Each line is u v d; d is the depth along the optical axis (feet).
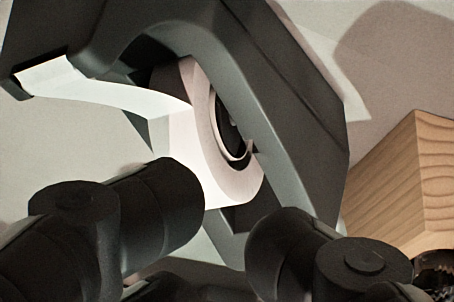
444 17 0.793
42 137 1.143
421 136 0.961
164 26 0.632
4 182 1.320
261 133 0.769
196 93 0.723
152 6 0.591
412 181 0.968
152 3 0.591
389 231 1.023
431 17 0.796
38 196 0.366
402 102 0.960
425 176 0.949
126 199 0.377
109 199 0.367
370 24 0.820
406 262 0.387
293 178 0.810
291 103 0.794
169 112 0.726
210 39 0.673
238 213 0.914
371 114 0.995
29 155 1.206
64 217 0.347
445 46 0.841
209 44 0.681
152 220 0.383
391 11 0.795
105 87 0.607
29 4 0.613
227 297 1.764
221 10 0.679
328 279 0.370
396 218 1.005
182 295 0.437
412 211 0.965
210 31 0.663
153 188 0.393
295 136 0.800
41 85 0.571
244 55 0.712
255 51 0.731
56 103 1.042
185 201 0.403
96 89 0.609
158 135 0.736
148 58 0.709
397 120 1.003
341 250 0.398
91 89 0.605
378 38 0.841
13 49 0.587
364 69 0.901
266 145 0.781
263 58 0.744
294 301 0.400
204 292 1.763
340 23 0.824
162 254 0.402
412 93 0.938
